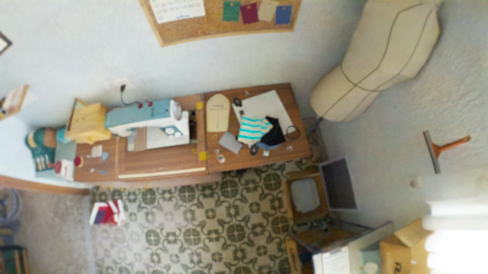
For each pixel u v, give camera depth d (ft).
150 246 4.067
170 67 2.401
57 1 0.918
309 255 3.735
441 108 1.401
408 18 0.990
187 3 1.497
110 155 2.560
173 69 2.456
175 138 2.767
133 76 2.371
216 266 3.944
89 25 1.353
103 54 1.803
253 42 2.237
